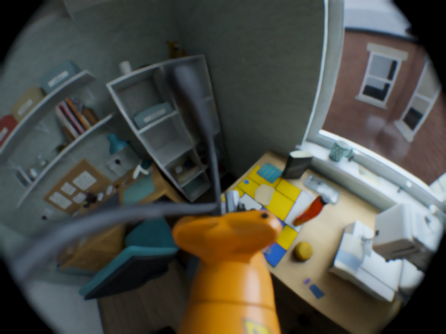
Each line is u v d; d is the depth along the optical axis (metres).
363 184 0.277
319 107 0.400
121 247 0.698
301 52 0.261
